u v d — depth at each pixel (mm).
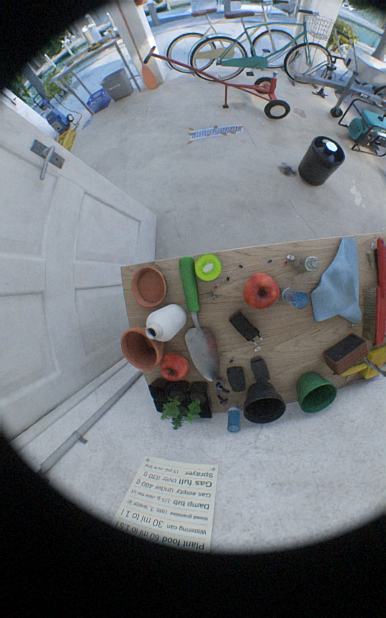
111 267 714
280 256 390
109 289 699
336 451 163
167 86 1365
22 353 178
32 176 220
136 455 175
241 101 1331
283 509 72
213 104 1329
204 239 1249
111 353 619
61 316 370
